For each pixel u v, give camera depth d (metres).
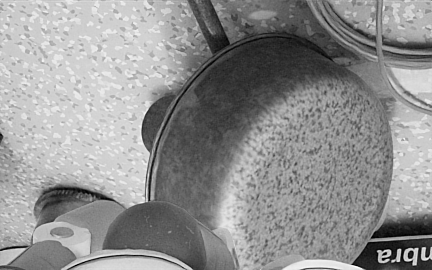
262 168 0.338
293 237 0.358
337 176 0.364
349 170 0.367
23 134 0.484
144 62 0.423
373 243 0.463
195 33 0.402
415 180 0.446
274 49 0.363
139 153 0.475
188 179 0.343
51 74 0.442
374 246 0.461
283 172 0.345
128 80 0.434
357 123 0.362
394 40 0.381
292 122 0.341
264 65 0.352
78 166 0.495
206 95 0.349
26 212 0.541
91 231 0.273
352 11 0.374
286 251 0.358
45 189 0.518
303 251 0.363
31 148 0.492
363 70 0.398
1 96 0.463
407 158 0.435
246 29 0.394
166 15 0.398
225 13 0.390
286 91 0.341
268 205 0.345
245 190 0.336
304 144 0.348
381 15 0.358
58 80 0.445
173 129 0.351
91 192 0.511
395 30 0.377
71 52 0.428
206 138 0.340
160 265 0.164
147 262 0.164
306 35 0.390
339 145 0.360
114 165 0.487
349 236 0.378
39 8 0.410
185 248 0.172
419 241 0.453
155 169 0.354
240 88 0.344
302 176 0.352
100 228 0.275
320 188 0.360
